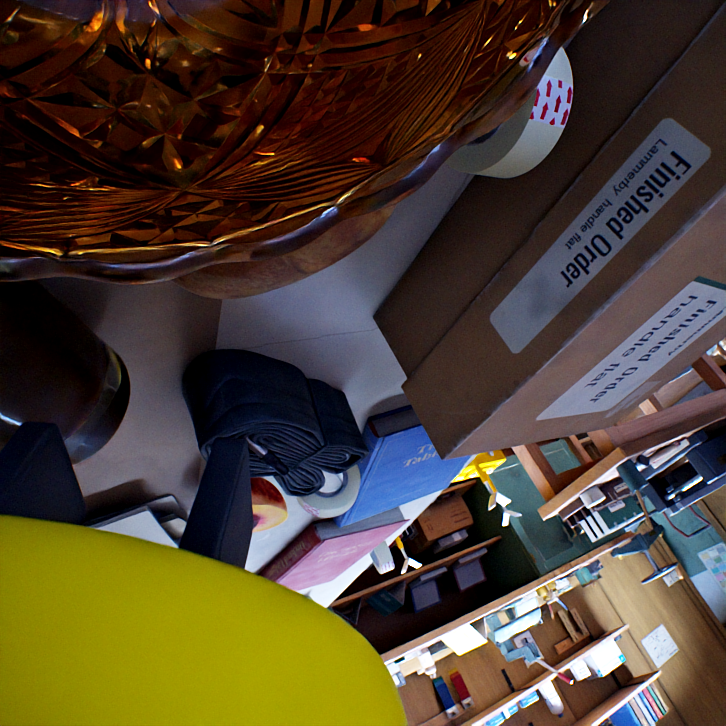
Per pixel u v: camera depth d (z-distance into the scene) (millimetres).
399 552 3487
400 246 280
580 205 210
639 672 3492
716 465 1795
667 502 1952
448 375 268
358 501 534
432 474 567
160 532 394
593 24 206
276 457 288
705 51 170
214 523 58
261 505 382
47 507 69
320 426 327
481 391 251
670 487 1924
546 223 222
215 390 270
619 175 196
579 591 3778
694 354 325
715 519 4819
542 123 173
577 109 213
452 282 270
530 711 3101
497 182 247
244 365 285
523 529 3163
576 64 213
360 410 418
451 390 266
